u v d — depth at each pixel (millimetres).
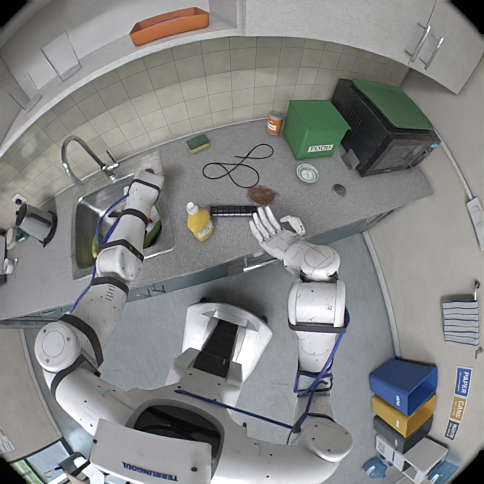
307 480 115
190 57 480
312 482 112
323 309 296
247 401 1300
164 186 778
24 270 685
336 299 285
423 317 1002
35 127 402
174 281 1034
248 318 1193
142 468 80
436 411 602
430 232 881
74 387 161
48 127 449
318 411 287
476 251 519
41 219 603
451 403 474
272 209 746
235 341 841
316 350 338
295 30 242
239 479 119
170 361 1397
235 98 723
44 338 190
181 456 102
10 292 645
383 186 778
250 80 645
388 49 250
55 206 782
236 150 823
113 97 512
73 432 1024
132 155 836
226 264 935
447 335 690
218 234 722
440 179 698
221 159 811
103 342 291
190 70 534
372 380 1229
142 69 459
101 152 731
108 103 525
